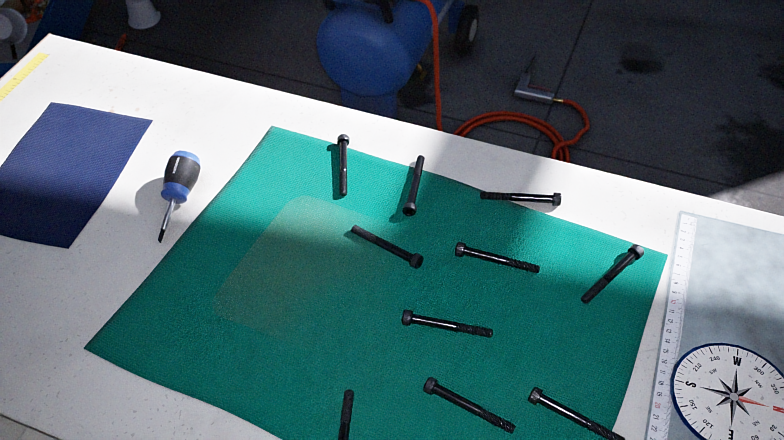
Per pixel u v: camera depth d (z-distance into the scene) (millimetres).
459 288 648
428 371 599
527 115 1849
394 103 1799
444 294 645
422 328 625
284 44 2092
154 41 2128
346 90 1756
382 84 1689
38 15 1974
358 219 702
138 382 606
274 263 674
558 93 1912
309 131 782
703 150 1764
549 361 600
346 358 610
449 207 706
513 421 569
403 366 603
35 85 850
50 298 662
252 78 2005
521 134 1825
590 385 585
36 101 832
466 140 763
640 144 1786
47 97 835
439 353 609
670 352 599
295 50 2073
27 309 656
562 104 1886
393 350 613
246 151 767
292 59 2048
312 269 668
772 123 1810
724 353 594
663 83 1918
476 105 1898
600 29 2069
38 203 734
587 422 557
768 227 675
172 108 814
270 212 713
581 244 671
